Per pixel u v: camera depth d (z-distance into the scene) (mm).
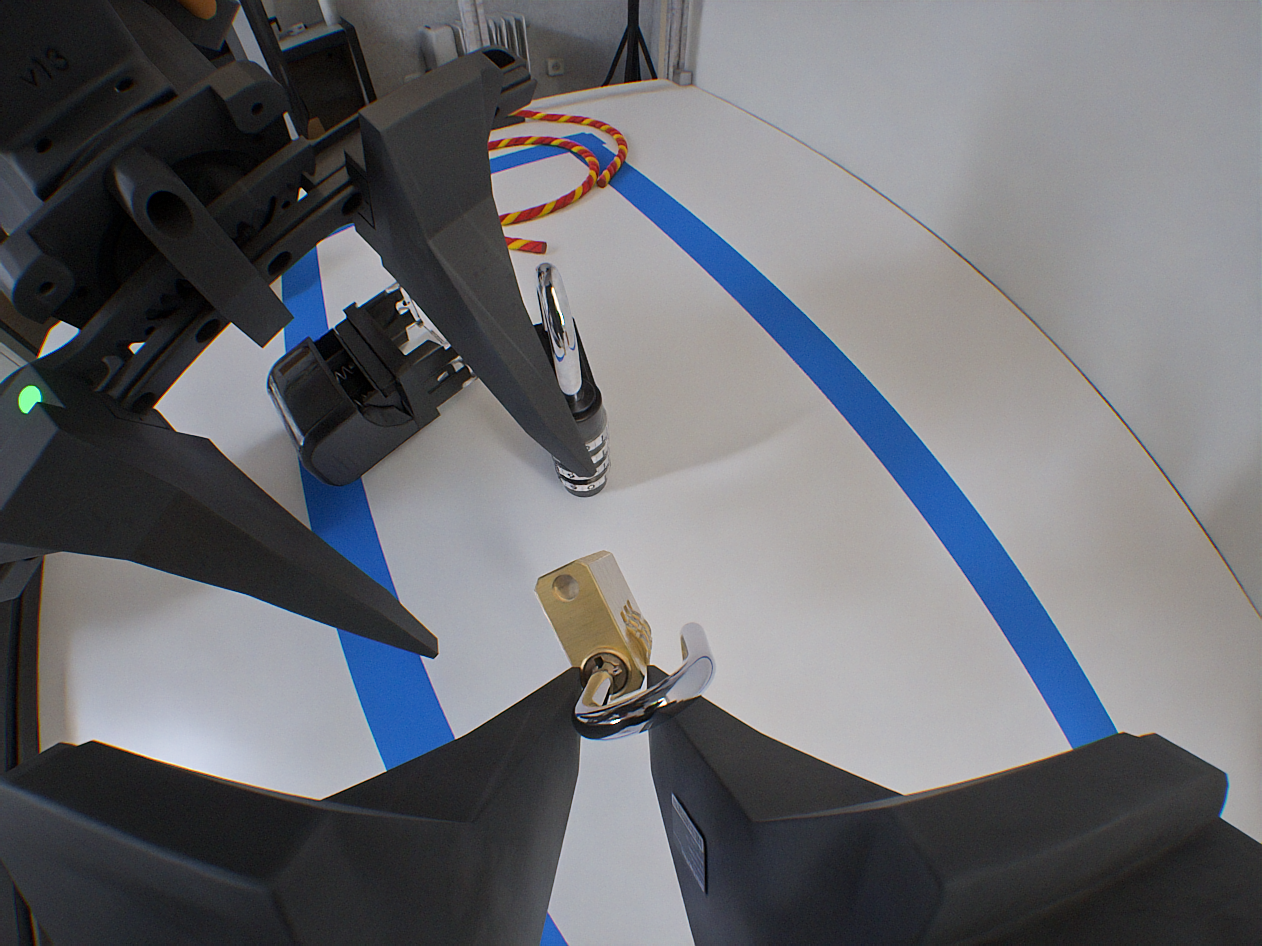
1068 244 228
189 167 53
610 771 160
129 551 53
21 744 126
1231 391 164
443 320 99
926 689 172
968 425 234
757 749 52
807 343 256
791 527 206
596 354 249
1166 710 156
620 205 319
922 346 261
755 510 209
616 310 265
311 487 211
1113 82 148
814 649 181
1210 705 153
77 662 160
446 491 211
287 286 286
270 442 224
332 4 829
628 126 395
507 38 1272
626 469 218
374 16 1085
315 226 75
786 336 258
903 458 223
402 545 199
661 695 57
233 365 252
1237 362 156
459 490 212
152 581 184
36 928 90
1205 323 166
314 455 179
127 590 181
